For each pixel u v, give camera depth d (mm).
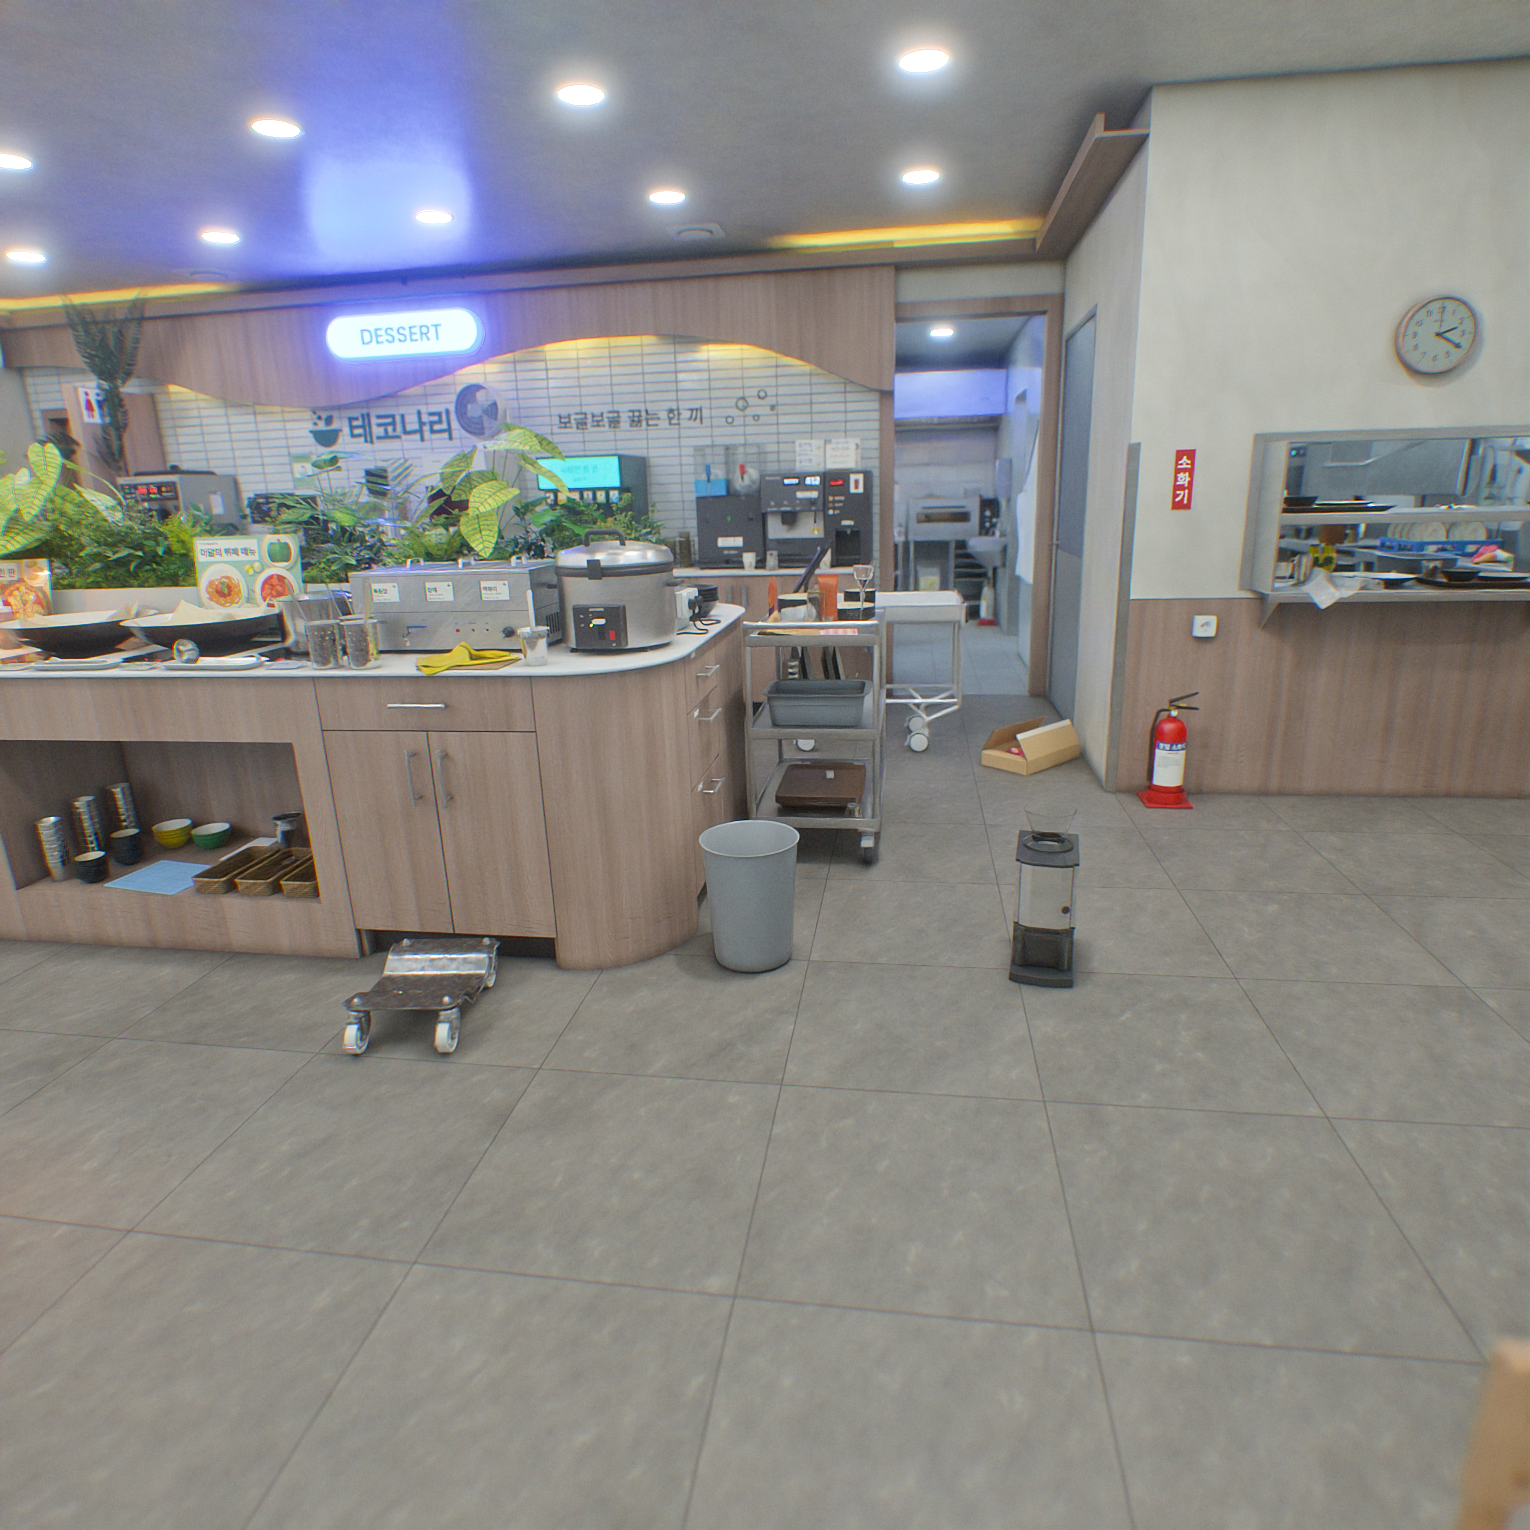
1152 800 3937
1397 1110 1990
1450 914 2872
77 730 2745
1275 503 3539
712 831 2744
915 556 10132
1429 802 3864
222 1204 1826
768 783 3793
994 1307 1545
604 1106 2096
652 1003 2520
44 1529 1233
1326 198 3401
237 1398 1419
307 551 3384
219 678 2625
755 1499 1256
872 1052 2268
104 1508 1260
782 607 3690
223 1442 1351
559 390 5957
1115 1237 1682
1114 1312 1527
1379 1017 2337
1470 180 3318
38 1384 1446
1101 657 4264
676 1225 1745
